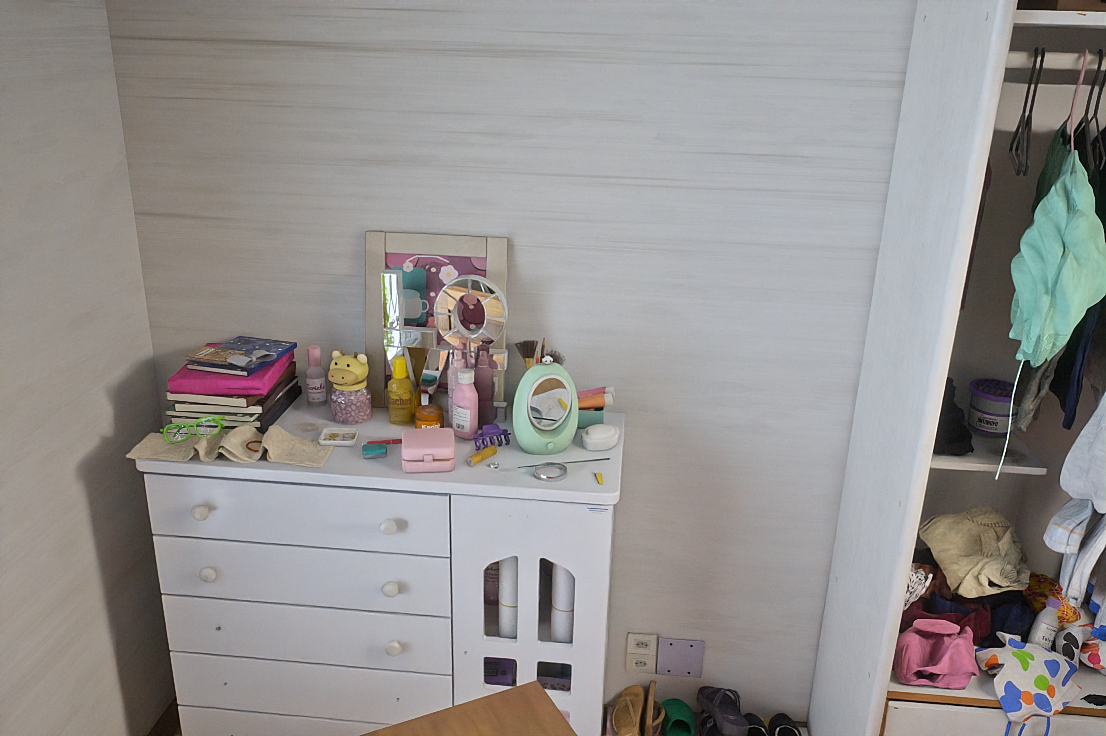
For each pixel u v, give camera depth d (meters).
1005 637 1.880
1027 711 1.750
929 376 1.548
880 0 1.800
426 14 1.893
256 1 1.917
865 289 2.001
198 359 1.999
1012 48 1.792
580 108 1.927
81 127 1.892
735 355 2.083
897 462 1.733
